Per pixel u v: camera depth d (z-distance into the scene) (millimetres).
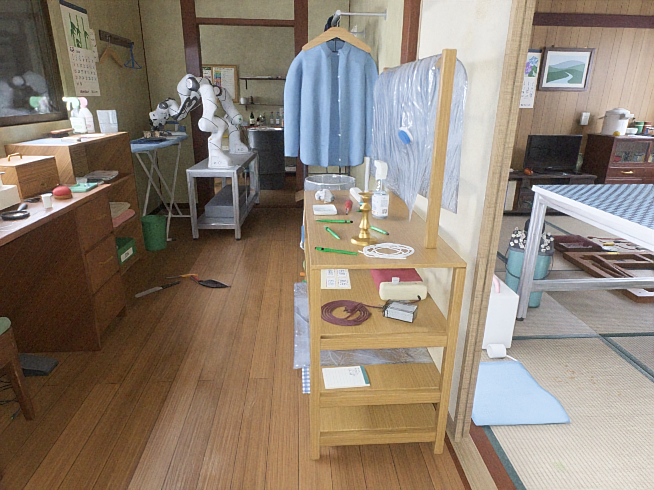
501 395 1693
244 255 3202
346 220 1614
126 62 3551
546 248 2393
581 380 1836
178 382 1787
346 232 1472
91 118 2689
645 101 4451
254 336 2134
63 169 2106
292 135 2697
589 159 4508
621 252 3248
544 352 2035
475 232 1305
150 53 3973
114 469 1371
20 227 1411
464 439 1509
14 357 1479
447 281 1555
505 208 4332
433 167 1240
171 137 3728
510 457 1438
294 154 2748
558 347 2077
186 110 3828
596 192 1969
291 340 2104
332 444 1408
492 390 1743
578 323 2301
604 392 1763
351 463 1406
